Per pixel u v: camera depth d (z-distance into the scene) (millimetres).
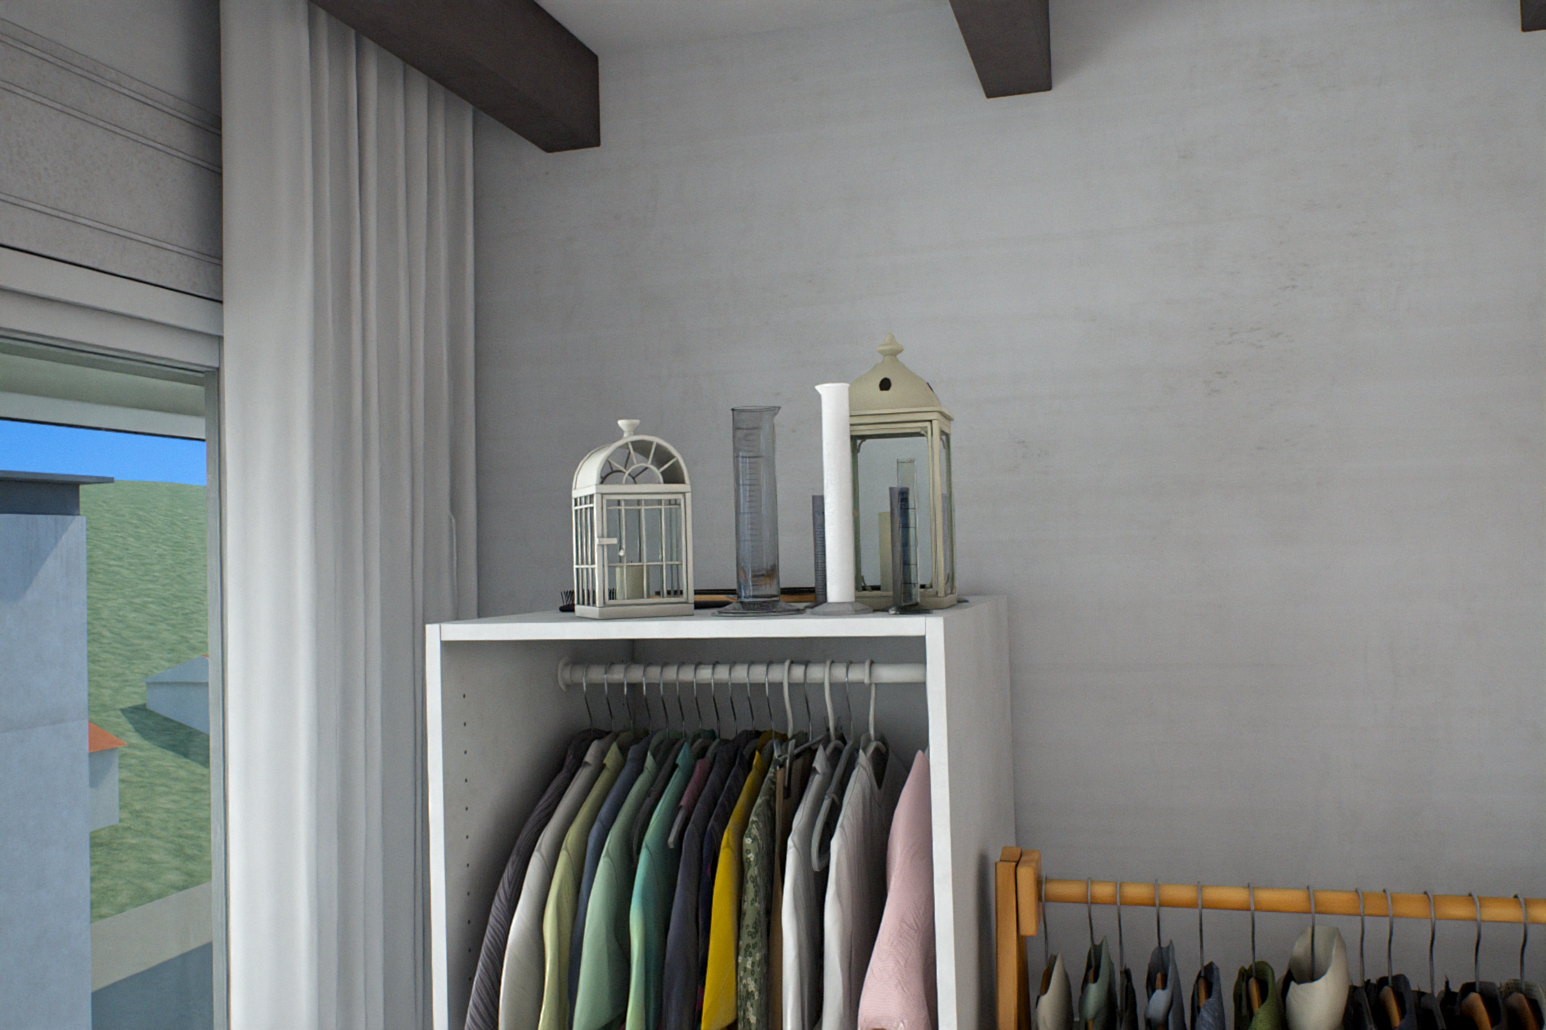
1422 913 1354
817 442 1972
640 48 2062
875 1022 1337
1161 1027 1374
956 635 1374
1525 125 1715
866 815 1543
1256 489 1797
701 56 2038
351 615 1755
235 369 1615
